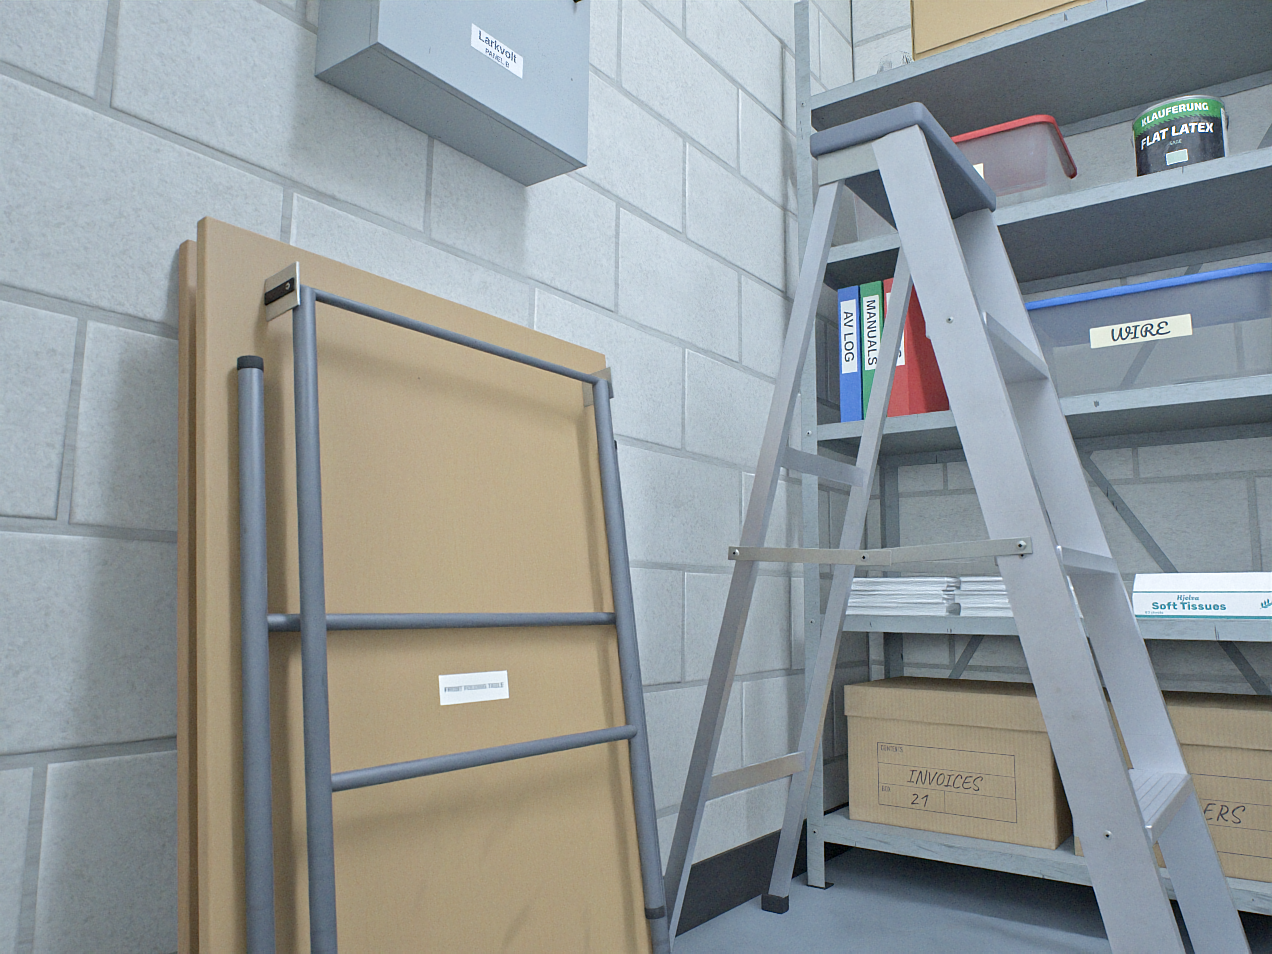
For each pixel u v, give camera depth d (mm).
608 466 1204
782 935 1517
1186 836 1299
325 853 761
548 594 1126
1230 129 1904
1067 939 1504
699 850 1593
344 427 936
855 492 1616
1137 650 1354
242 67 1002
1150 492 1916
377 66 1054
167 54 934
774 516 1902
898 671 2178
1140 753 1341
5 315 799
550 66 1244
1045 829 1613
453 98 1121
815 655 1833
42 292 825
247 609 788
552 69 1247
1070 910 1648
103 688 841
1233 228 1792
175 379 917
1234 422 1807
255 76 1014
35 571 803
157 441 898
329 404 927
